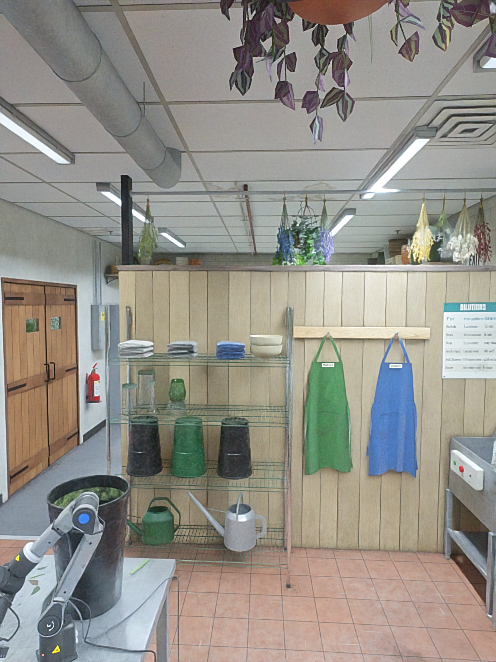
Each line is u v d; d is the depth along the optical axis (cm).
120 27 140.4
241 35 78.0
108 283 621.9
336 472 304.4
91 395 542.3
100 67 131.1
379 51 152.7
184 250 716.0
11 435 389.7
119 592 133.2
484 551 267.4
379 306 295.0
